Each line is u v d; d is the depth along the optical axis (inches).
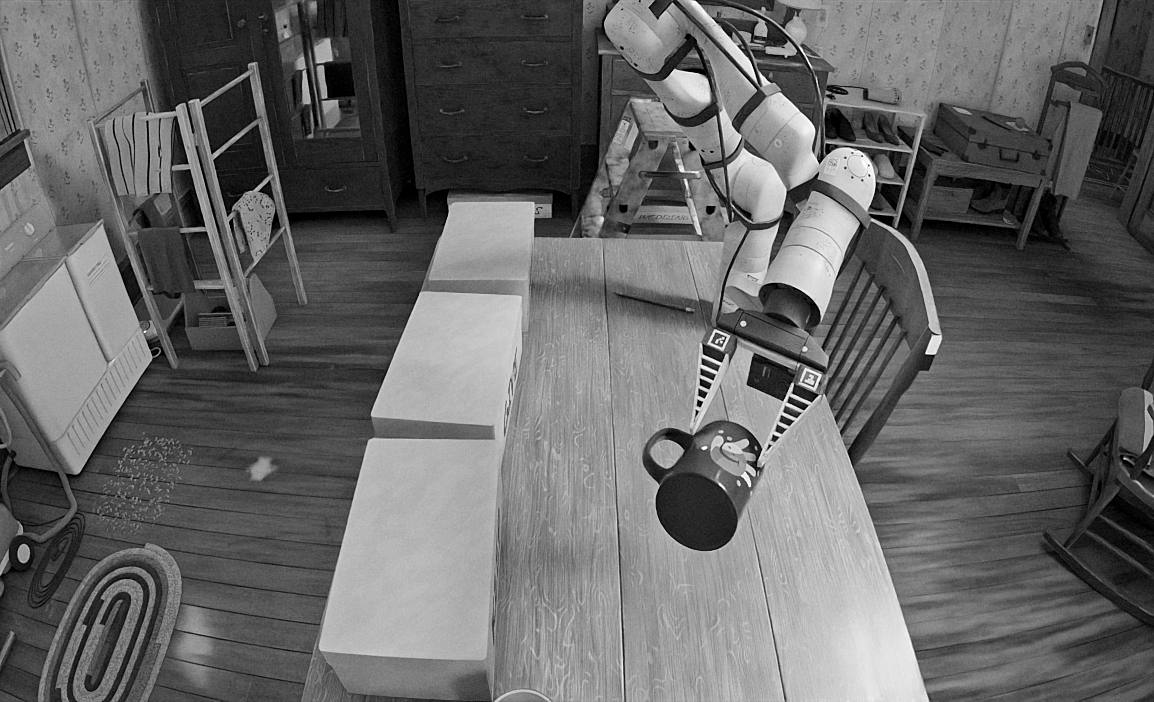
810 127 27.27
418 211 128.48
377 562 27.80
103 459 74.86
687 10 27.43
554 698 27.48
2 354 58.22
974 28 113.76
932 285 110.85
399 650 24.54
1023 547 65.76
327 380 88.75
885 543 67.93
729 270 44.13
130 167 69.82
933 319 36.69
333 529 69.27
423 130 113.49
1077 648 54.25
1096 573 59.30
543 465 38.57
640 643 29.69
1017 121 113.06
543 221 125.05
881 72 121.99
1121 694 48.63
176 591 60.84
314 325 98.71
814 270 24.74
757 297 26.86
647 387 44.01
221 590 61.90
